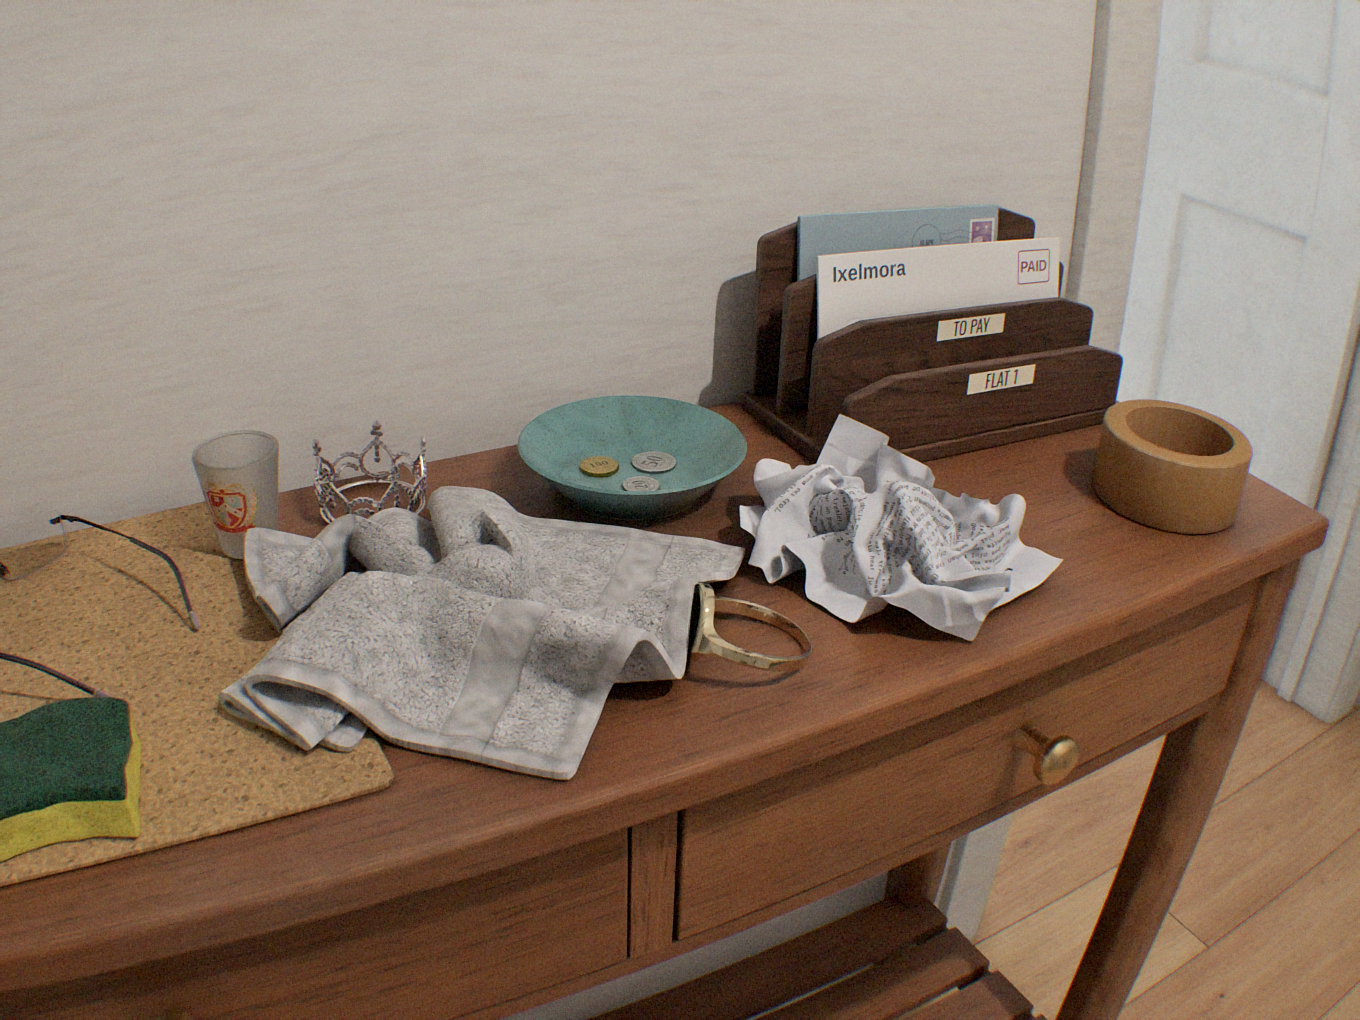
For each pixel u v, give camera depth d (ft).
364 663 1.596
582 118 2.311
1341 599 5.627
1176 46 5.591
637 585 1.970
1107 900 2.936
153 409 2.129
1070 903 4.752
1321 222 5.127
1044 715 2.078
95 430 2.083
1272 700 6.049
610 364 2.602
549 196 2.354
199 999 1.410
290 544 1.997
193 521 2.124
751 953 3.891
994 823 4.189
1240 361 5.855
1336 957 4.290
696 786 1.604
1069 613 1.954
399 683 1.634
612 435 2.437
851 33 2.518
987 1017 3.409
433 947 1.575
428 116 2.154
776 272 2.543
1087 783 5.480
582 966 1.751
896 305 2.547
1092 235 3.094
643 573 2.006
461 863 1.456
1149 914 2.834
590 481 2.273
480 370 2.453
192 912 1.288
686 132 2.438
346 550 1.884
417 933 1.548
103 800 1.329
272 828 1.432
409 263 2.271
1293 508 2.335
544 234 2.387
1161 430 2.424
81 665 1.694
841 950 3.696
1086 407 2.652
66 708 1.463
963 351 2.559
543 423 2.368
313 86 2.016
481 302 2.386
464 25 2.104
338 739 1.559
